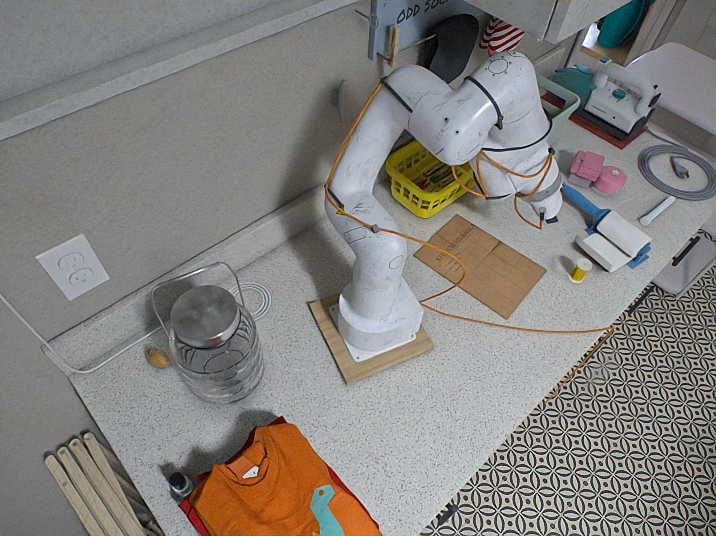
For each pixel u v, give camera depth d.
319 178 1.067
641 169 1.280
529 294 1.036
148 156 0.737
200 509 0.676
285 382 0.895
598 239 1.132
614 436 1.803
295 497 0.693
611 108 1.317
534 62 1.401
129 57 0.608
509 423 0.870
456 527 1.600
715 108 1.735
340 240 1.097
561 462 1.738
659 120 2.352
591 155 1.209
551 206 0.873
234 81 0.759
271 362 0.916
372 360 0.915
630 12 2.370
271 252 1.068
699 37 2.063
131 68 0.595
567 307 1.021
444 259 1.075
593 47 2.523
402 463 0.821
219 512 0.667
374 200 0.774
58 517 1.202
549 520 1.625
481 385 0.910
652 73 1.849
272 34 0.753
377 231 0.718
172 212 0.839
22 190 0.639
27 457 0.980
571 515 1.638
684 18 2.066
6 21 0.505
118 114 0.664
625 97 1.335
